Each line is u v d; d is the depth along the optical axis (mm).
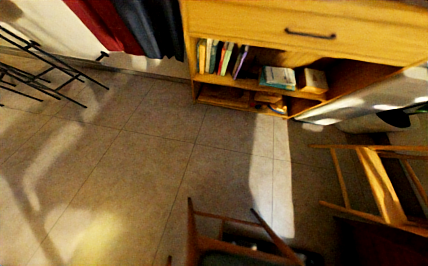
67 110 954
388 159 827
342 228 663
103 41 725
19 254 569
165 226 638
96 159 786
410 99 520
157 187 723
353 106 640
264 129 940
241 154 839
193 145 856
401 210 468
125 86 1097
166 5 479
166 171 768
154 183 733
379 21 301
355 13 288
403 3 295
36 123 891
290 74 668
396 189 758
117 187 715
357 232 577
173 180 745
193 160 807
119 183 726
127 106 994
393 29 310
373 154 574
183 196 706
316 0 283
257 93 953
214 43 532
